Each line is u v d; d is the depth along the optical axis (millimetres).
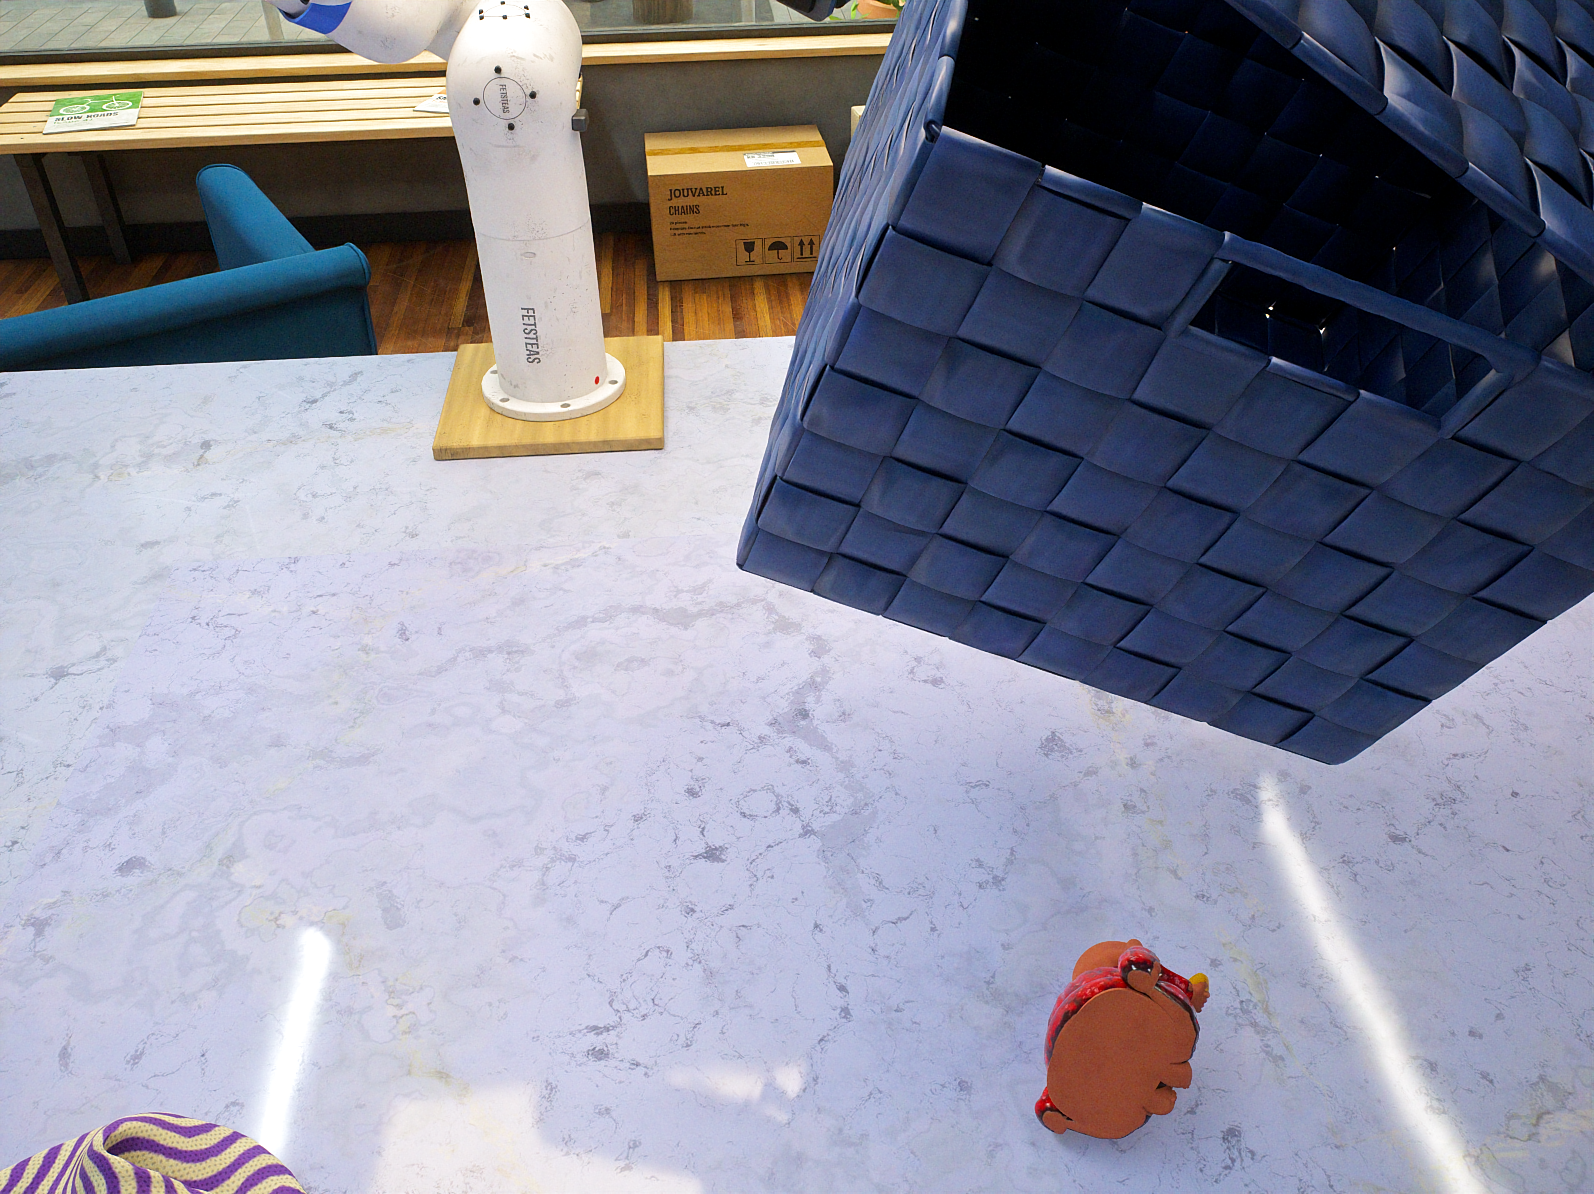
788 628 948
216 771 840
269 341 1674
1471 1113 645
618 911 749
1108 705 880
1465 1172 622
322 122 3186
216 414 1205
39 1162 624
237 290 1586
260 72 3438
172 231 3669
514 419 1164
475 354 1262
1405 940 727
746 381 1243
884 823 799
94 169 3484
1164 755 842
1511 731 856
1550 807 804
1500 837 785
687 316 3348
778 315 3347
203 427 1187
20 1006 703
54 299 3468
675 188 3372
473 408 1180
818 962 720
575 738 860
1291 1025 685
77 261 3660
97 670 923
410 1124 647
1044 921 740
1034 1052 675
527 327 1124
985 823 798
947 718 872
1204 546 508
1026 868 770
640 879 767
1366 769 831
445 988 709
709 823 801
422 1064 673
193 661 926
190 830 801
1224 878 763
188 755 852
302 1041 684
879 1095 657
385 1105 655
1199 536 502
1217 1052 673
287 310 1658
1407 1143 634
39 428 1188
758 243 3485
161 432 1181
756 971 716
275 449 1155
